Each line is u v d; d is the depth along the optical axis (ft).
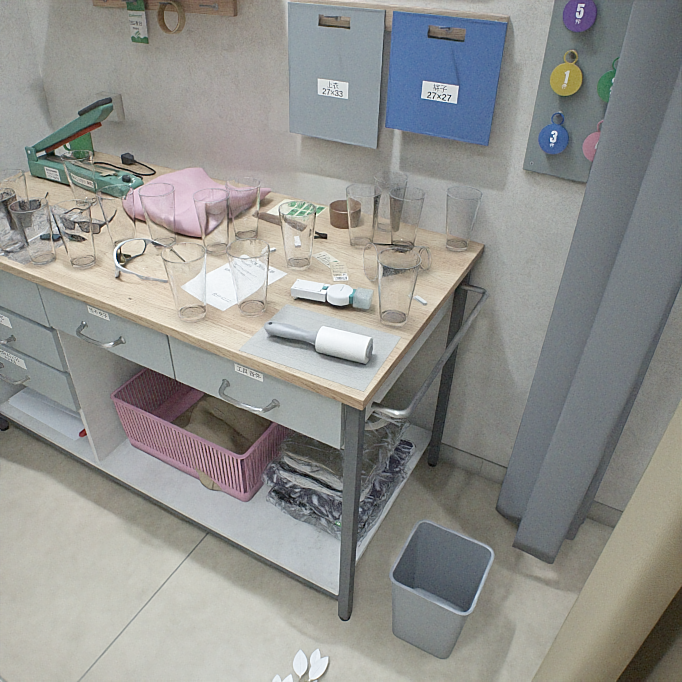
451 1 4.265
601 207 3.719
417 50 4.449
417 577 5.344
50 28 6.322
